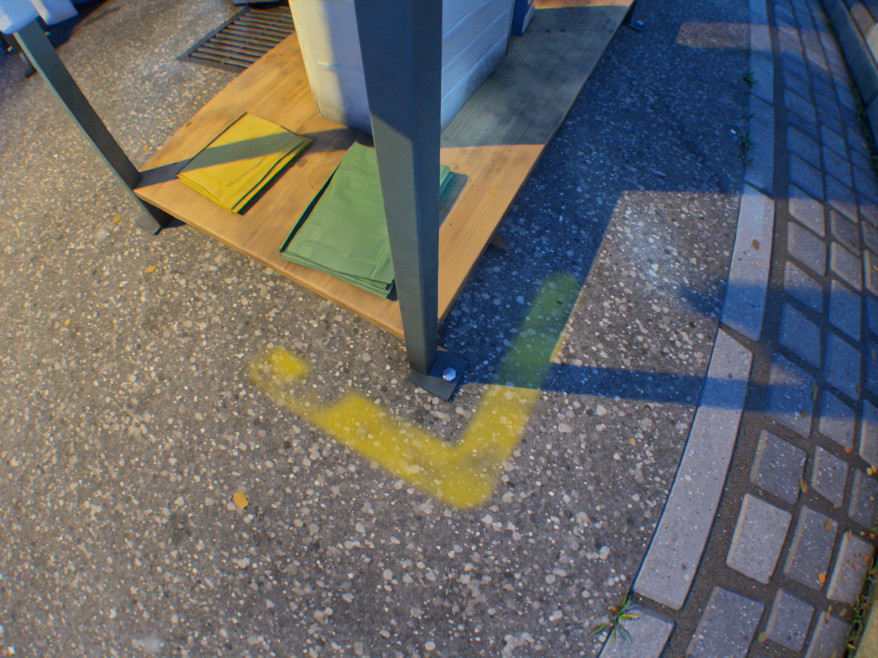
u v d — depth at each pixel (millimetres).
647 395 546
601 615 442
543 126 589
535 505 495
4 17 123
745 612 433
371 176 525
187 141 586
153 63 859
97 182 701
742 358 567
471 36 497
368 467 512
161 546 465
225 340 573
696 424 531
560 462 514
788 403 540
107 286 608
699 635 427
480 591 457
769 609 434
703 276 617
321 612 445
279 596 450
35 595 419
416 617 445
